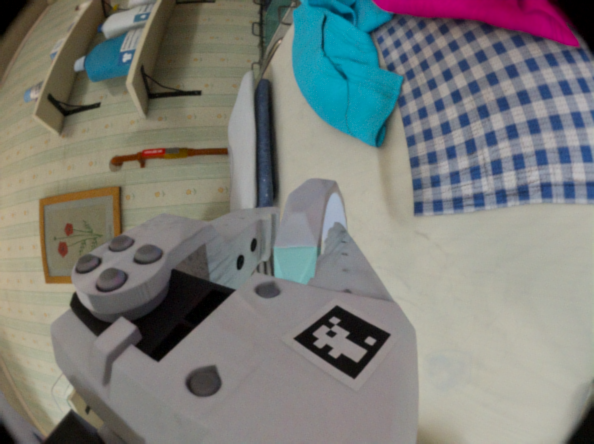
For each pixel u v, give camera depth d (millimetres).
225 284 70
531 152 63
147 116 658
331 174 242
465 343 105
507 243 84
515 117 67
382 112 154
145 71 531
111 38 442
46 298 505
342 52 169
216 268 63
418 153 135
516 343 71
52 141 506
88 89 548
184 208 718
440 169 121
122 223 643
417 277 146
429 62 108
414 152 139
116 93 602
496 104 76
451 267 120
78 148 562
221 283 68
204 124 732
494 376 79
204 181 740
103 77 476
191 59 697
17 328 398
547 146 53
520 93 59
